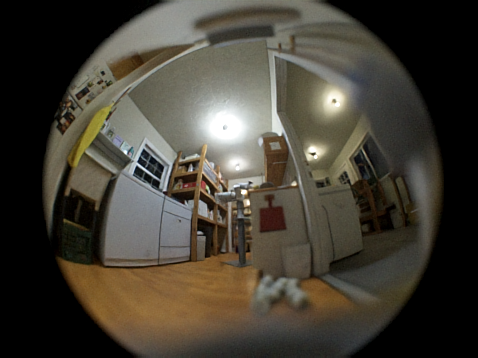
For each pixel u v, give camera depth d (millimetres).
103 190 556
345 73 128
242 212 1974
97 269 260
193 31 176
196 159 2462
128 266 627
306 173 1042
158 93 1289
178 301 396
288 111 1879
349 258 768
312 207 915
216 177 3138
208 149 2794
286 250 816
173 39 175
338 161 3032
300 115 1932
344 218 964
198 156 2529
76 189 275
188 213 1824
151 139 1880
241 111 1909
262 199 1187
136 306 203
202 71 1153
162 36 105
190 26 120
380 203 1422
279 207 1042
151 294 369
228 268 1317
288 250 811
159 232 1132
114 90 415
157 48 583
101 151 820
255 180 4092
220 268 1305
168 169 2444
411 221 417
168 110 1656
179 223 1548
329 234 944
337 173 3190
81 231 257
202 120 2014
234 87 1470
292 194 1149
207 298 500
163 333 127
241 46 851
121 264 529
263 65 1125
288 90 1484
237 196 1773
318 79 1182
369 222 1651
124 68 466
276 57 787
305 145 2720
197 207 1975
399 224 699
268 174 1851
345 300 242
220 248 3337
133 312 154
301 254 777
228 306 426
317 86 1306
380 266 311
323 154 3007
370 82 76
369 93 93
